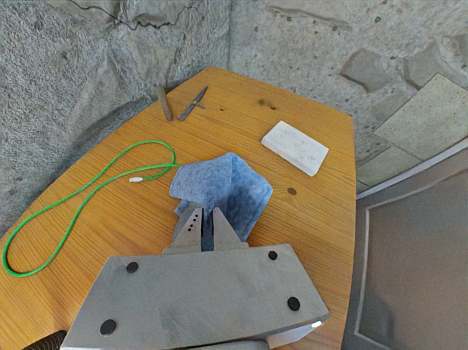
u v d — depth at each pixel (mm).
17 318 137
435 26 294
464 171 444
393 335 425
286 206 273
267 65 658
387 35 382
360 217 962
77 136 282
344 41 461
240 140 351
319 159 317
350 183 317
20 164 202
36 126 207
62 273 178
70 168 268
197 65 531
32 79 173
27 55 153
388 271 603
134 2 247
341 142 389
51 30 163
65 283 173
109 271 68
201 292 65
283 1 447
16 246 181
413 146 597
